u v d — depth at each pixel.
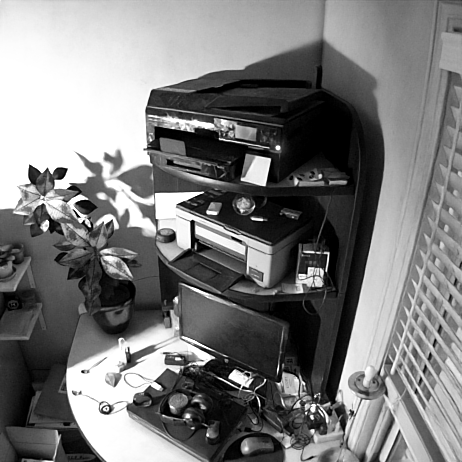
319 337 1.547
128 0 1.468
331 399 1.657
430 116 0.896
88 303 1.776
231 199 1.544
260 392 1.612
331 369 1.659
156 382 1.632
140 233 1.931
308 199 1.643
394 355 1.180
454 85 0.823
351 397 1.443
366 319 1.319
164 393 1.584
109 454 1.384
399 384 1.109
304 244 1.362
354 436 1.385
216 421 1.446
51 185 1.565
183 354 1.844
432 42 0.841
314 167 1.311
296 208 1.827
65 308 2.082
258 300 1.329
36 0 1.419
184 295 1.692
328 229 1.421
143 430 1.484
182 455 1.398
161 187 1.750
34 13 1.442
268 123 1.115
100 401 1.592
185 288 1.670
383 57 1.117
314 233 1.581
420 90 0.944
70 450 1.997
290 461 1.383
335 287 1.366
